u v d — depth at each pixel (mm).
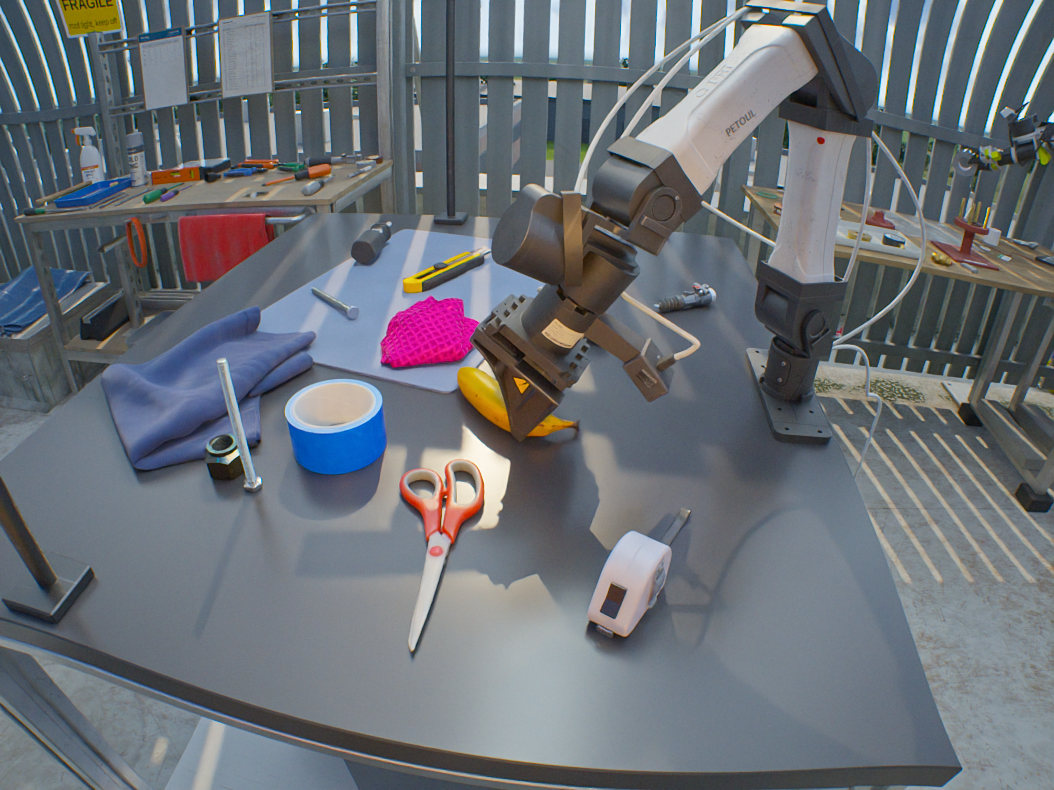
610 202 505
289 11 1722
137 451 553
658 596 459
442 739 352
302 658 397
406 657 406
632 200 476
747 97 473
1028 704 1106
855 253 587
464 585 467
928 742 325
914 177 1912
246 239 1528
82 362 2262
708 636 424
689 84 1877
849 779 325
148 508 515
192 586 442
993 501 1736
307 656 399
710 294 929
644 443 631
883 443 2044
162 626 403
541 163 2122
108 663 379
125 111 1980
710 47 1821
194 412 594
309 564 476
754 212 1902
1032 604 1347
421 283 937
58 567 422
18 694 527
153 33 1770
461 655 410
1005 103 1697
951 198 1917
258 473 571
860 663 389
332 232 1226
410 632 420
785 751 335
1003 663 1199
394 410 672
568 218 472
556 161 2112
